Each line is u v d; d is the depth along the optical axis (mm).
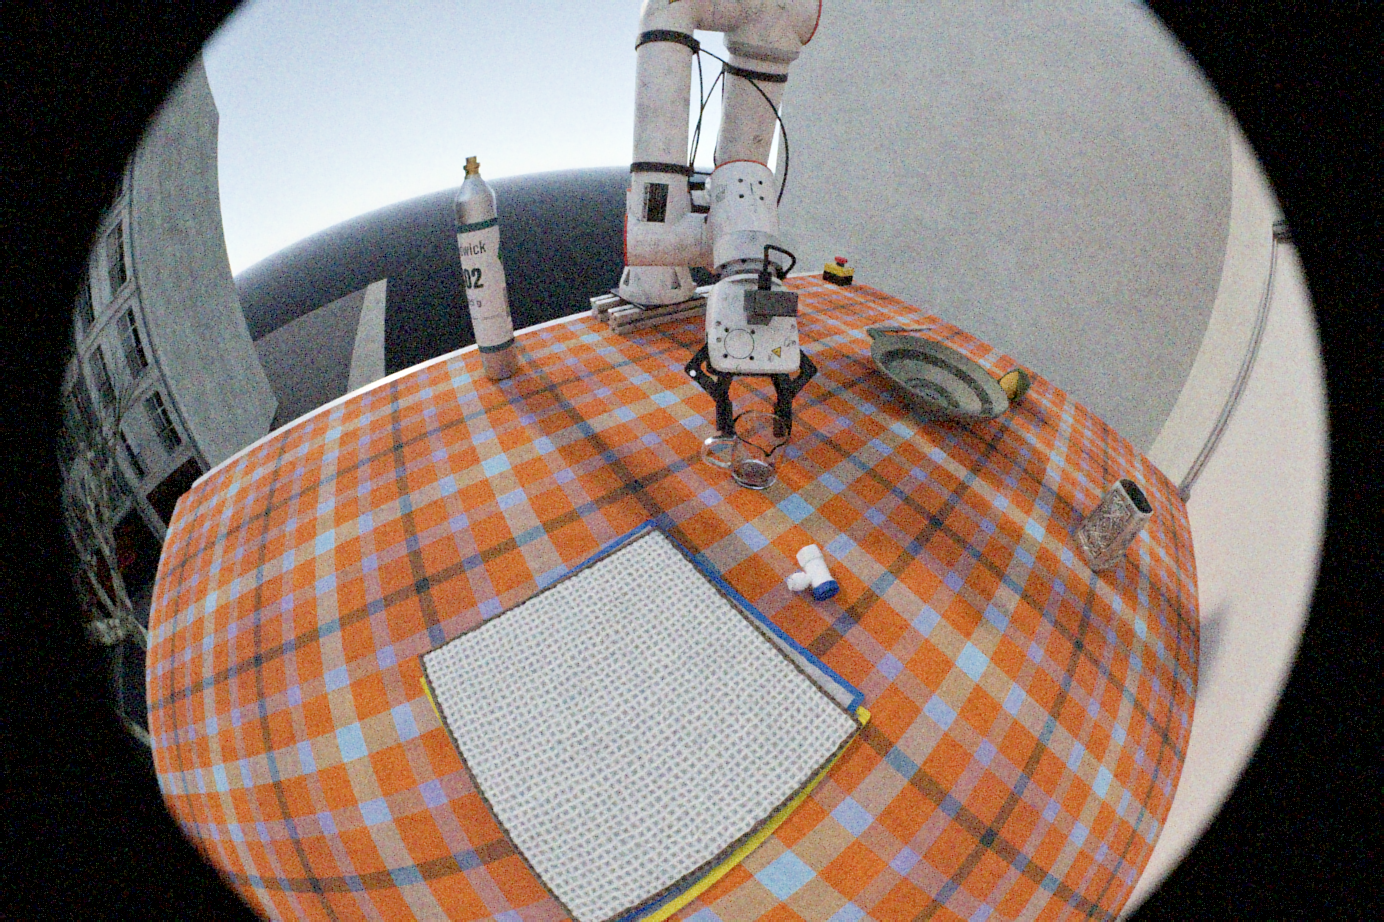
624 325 706
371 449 444
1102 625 269
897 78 1008
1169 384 672
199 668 135
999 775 184
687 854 166
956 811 170
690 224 478
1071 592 312
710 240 480
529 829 167
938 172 1141
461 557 339
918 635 299
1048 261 958
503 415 512
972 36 633
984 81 746
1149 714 156
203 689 121
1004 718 223
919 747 221
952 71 815
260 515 324
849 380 631
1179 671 171
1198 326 482
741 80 404
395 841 128
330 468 408
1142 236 572
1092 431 598
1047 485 456
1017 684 245
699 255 501
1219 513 255
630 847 167
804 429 520
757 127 471
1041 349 1125
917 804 184
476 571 330
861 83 1139
